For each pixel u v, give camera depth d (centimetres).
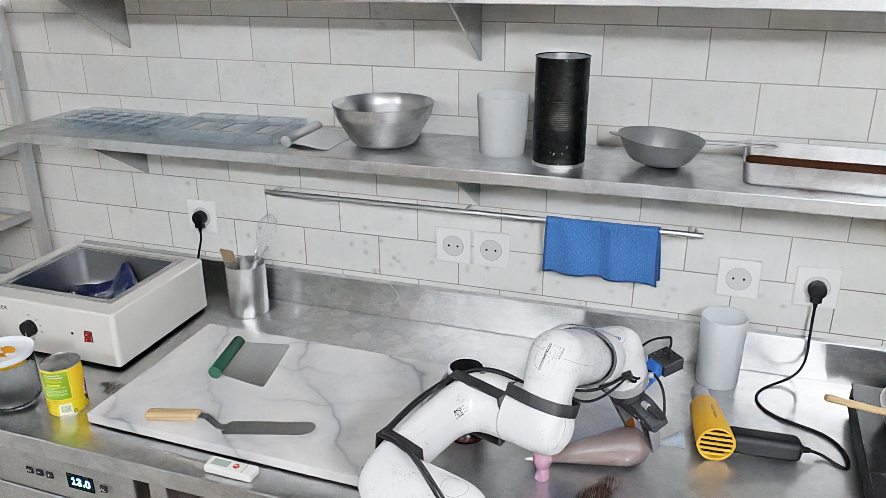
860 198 126.2
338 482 132.2
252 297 188.3
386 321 188.0
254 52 179.4
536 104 142.7
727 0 119.9
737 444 135.3
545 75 138.8
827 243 153.0
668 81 152.0
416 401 101.2
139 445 142.3
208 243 203.6
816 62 142.3
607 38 152.9
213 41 181.9
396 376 159.7
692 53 148.7
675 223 161.5
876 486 120.1
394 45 167.7
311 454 135.6
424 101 164.3
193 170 196.9
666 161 138.6
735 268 159.8
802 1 116.6
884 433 132.9
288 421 145.0
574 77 137.7
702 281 164.0
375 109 168.2
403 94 167.7
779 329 162.2
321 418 145.8
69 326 167.1
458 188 174.8
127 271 192.2
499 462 136.9
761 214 155.2
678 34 148.4
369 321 188.1
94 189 209.9
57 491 151.6
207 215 199.3
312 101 179.0
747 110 149.1
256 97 183.4
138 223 209.1
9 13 198.4
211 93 187.1
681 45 148.9
